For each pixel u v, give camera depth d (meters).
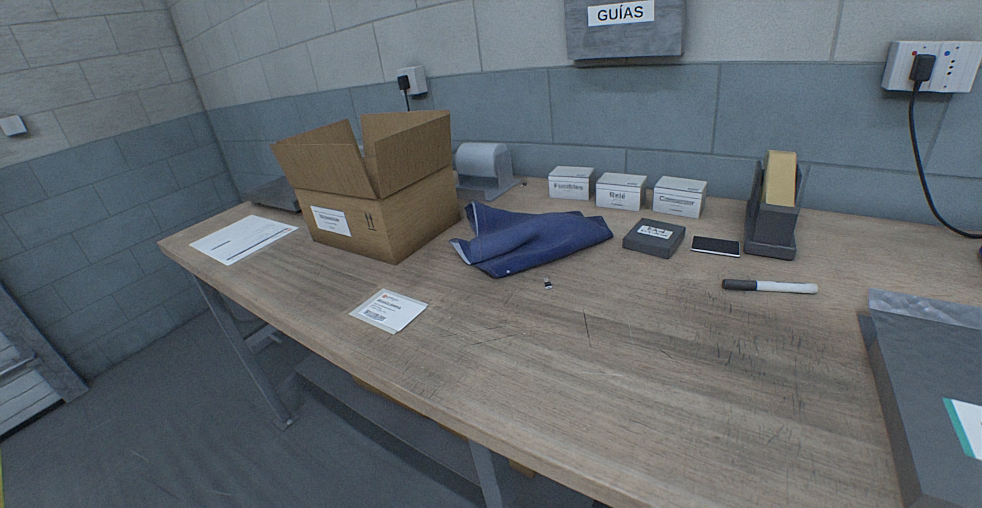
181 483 1.273
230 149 2.182
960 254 0.535
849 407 0.354
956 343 0.360
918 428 0.291
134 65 1.794
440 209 0.841
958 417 0.289
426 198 0.797
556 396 0.438
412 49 1.125
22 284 1.550
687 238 0.707
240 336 1.295
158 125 1.951
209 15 1.658
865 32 0.565
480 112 1.105
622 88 0.858
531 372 0.477
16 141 1.458
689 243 0.691
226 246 0.961
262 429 1.482
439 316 0.600
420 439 1.182
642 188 0.826
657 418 0.391
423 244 0.814
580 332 0.528
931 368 0.340
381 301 0.651
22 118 1.461
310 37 1.343
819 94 0.648
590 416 0.407
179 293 2.195
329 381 1.449
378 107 1.321
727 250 0.642
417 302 0.638
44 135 1.540
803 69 0.645
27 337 1.529
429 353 0.530
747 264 0.607
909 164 0.610
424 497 1.183
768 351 0.442
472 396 0.455
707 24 0.701
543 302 0.599
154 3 1.802
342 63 1.315
